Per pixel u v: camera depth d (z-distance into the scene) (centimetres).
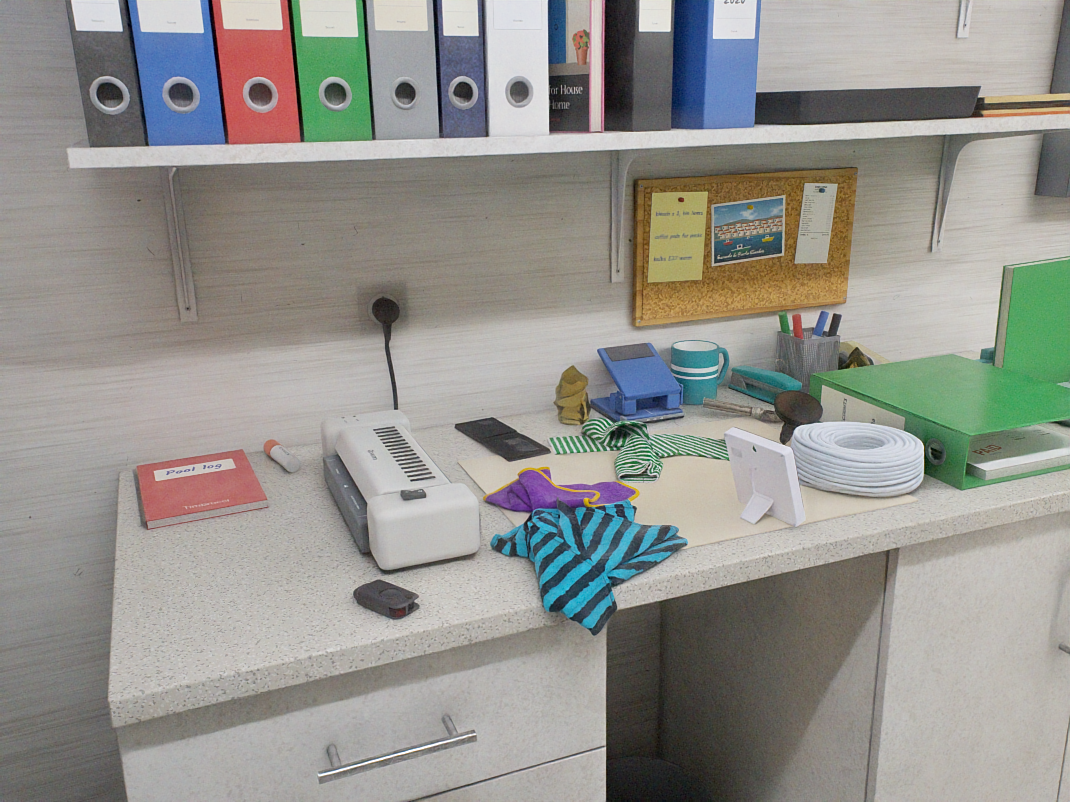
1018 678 133.8
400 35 105.8
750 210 162.8
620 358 156.1
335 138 106.1
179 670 88.3
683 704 177.8
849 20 162.1
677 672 178.4
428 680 98.1
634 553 104.4
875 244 177.1
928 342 188.5
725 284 165.2
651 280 159.4
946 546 121.4
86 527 138.0
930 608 123.4
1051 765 142.0
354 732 96.4
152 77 98.0
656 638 183.4
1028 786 141.3
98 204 127.2
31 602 138.1
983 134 169.1
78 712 145.0
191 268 133.1
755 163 162.9
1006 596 128.2
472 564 107.1
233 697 88.5
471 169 144.7
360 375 147.0
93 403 133.8
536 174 148.8
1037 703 136.8
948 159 176.9
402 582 103.4
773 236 166.0
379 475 112.6
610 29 123.1
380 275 143.9
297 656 90.1
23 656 139.8
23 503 134.0
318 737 95.1
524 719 104.0
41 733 143.8
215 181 131.8
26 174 123.3
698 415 156.2
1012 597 128.7
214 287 135.5
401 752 94.4
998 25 173.8
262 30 100.5
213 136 101.5
